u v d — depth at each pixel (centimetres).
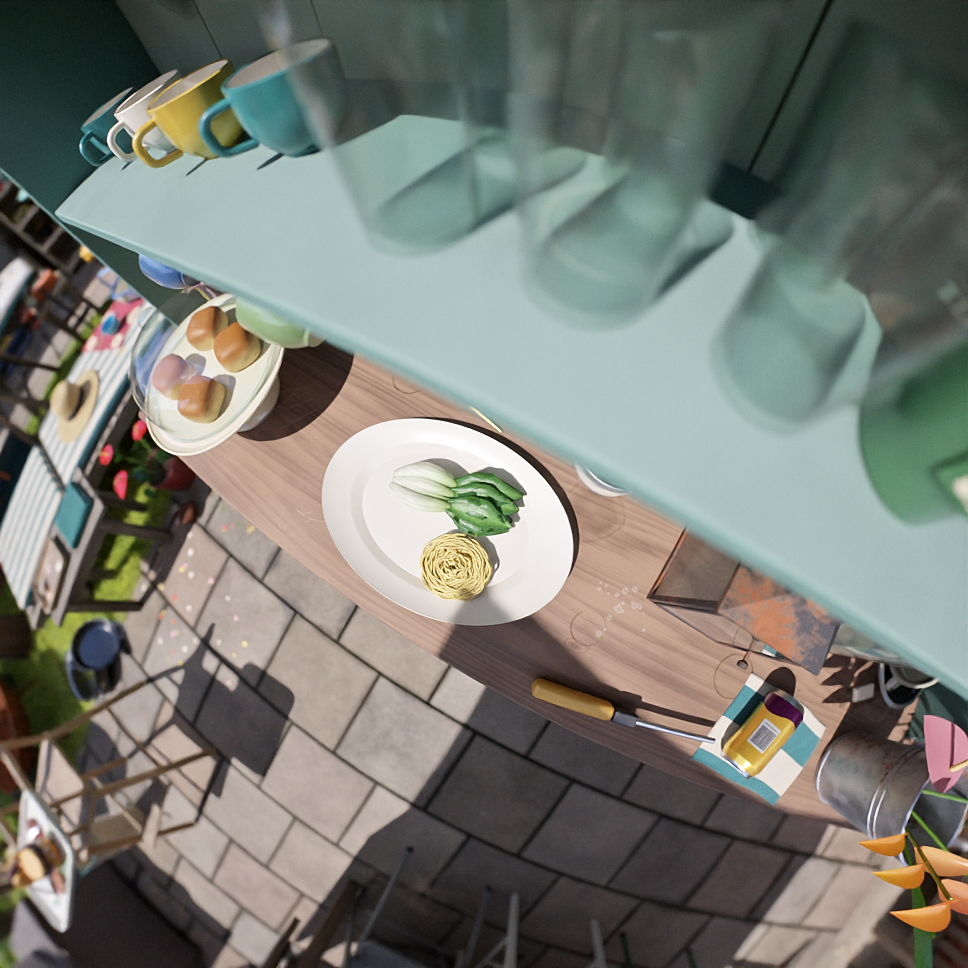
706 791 108.6
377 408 56.8
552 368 15.3
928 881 73.7
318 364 59.4
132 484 148.1
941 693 36.0
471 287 16.5
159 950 68.8
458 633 48.5
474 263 16.9
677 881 97.8
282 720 121.2
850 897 81.4
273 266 17.7
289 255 17.9
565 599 49.1
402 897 100.4
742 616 27.9
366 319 16.3
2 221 139.5
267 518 53.2
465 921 96.8
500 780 114.7
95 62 18.5
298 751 118.0
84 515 96.6
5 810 44.4
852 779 31.8
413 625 48.9
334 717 121.8
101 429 120.0
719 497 13.8
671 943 87.5
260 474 55.0
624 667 46.5
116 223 21.8
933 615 11.7
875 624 12.0
